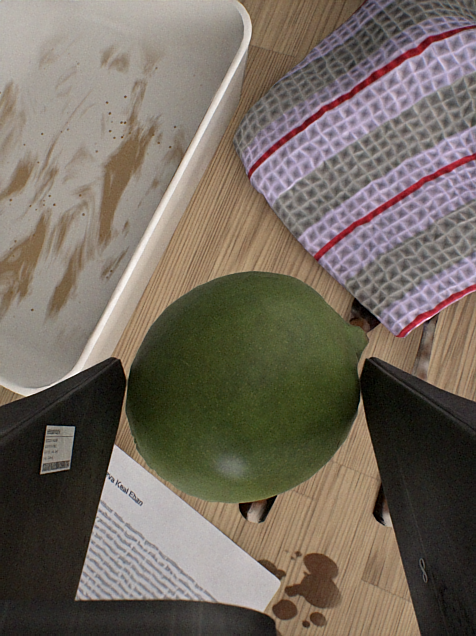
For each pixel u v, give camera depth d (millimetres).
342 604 305
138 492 329
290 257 350
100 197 368
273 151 335
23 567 85
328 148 328
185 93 377
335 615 304
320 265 347
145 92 381
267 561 314
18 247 367
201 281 353
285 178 335
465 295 332
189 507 324
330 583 307
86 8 391
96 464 121
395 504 118
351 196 334
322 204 337
